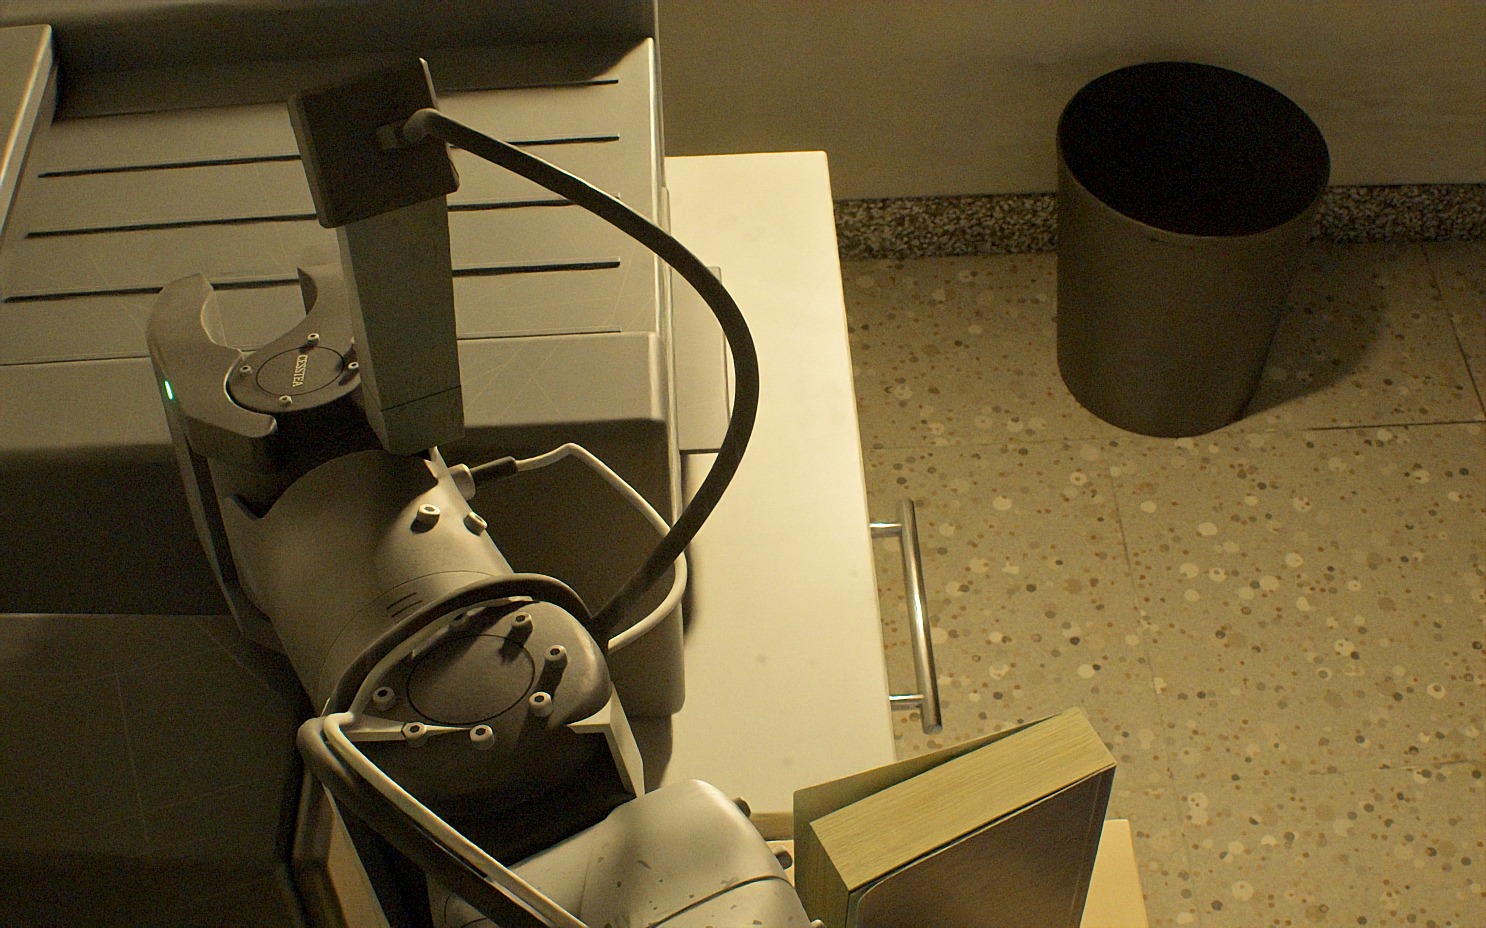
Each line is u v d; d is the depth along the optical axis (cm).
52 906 62.6
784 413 114.9
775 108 213.8
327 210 53.5
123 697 64.5
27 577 90.4
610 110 105.2
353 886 64.6
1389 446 210.0
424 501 57.4
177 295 66.7
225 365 61.7
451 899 45.7
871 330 221.5
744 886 44.2
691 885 44.3
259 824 61.5
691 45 207.4
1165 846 179.4
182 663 65.4
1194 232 218.2
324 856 61.0
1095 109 205.4
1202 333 198.2
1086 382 210.6
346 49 108.5
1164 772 184.5
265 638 63.6
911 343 220.2
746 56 208.7
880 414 213.5
